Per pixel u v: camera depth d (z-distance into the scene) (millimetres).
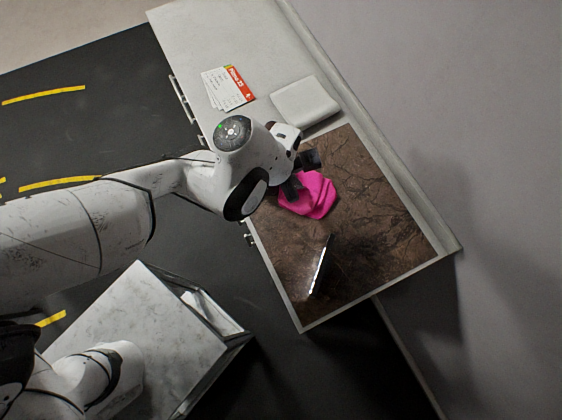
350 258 799
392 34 662
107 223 340
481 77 515
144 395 833
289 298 768
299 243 814
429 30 570
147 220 394
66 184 1880
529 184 520
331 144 909
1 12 2371
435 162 714
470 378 1023
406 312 1294
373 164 886
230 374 1526
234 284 1669
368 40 745
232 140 485
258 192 542
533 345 680
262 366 1536
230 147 484
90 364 667
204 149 579
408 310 1264
